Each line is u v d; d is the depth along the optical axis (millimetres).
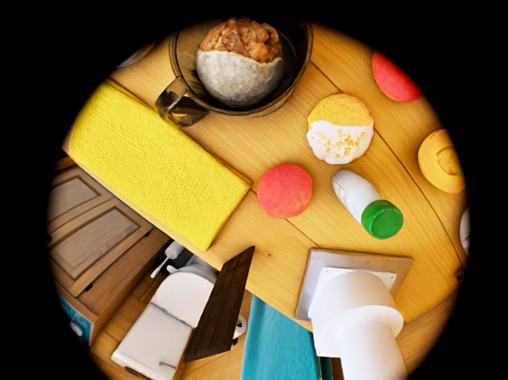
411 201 245
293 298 359
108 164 262
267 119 222
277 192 219
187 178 260
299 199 221
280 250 310
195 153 240
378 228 150
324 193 257
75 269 806
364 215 157
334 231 282
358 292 256
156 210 292
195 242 310
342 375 410
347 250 295
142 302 1354
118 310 1198
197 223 291
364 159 229
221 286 264
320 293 310
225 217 280
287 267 325
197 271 1056
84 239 930
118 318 1163
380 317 237
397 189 240
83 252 885
